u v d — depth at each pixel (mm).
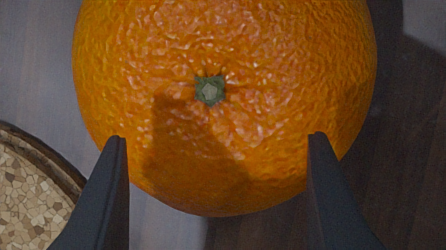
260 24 216
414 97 260
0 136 281
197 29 218
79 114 281
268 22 216
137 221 286
